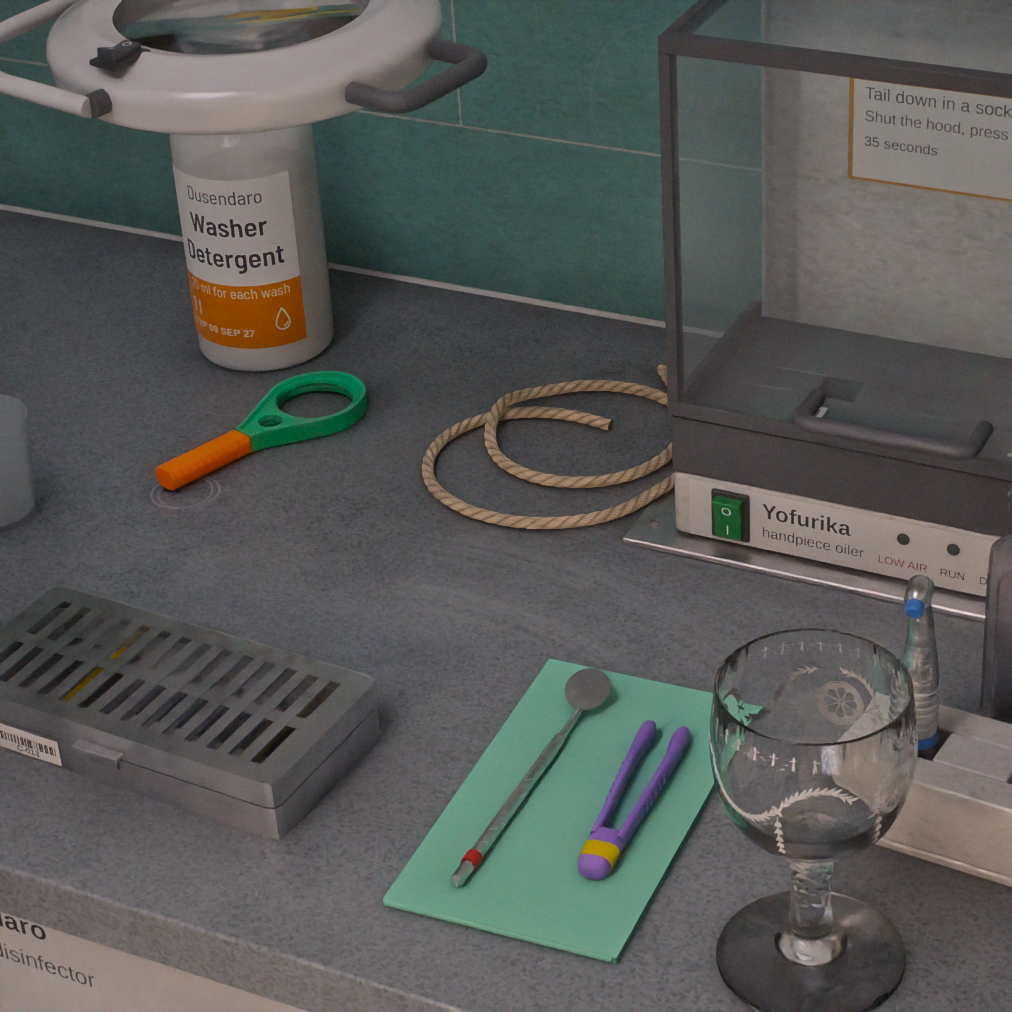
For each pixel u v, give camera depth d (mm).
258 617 1334
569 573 1353
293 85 1101
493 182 1594
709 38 1209
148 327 1631
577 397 1518
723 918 1108
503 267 1625
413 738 1235
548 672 1269
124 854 1171
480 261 1631
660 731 1221
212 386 1557
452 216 1623
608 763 1202
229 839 1176
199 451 1460
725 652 1281
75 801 1208
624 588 1337
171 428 1515
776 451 1314
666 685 1254
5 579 1381
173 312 1647
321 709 1204
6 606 1358
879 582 1321
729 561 1347
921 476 1280
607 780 1191
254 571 1373
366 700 1216
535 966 1089
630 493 1419
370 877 1147
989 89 1150
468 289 1645
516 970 1088
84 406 1545
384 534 1398
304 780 1180
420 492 1434
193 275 1550
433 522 1405
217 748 1236
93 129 1727
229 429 1509
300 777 1176
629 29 1491
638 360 1553
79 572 1383
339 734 1200
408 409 1517
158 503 1441
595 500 1415
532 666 1281
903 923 1099
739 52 1199
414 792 1198
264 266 1525
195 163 1496
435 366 1562
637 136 1527
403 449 1477
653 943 1097
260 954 1112
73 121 1731
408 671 1284
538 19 1516
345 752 1209
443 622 1320
